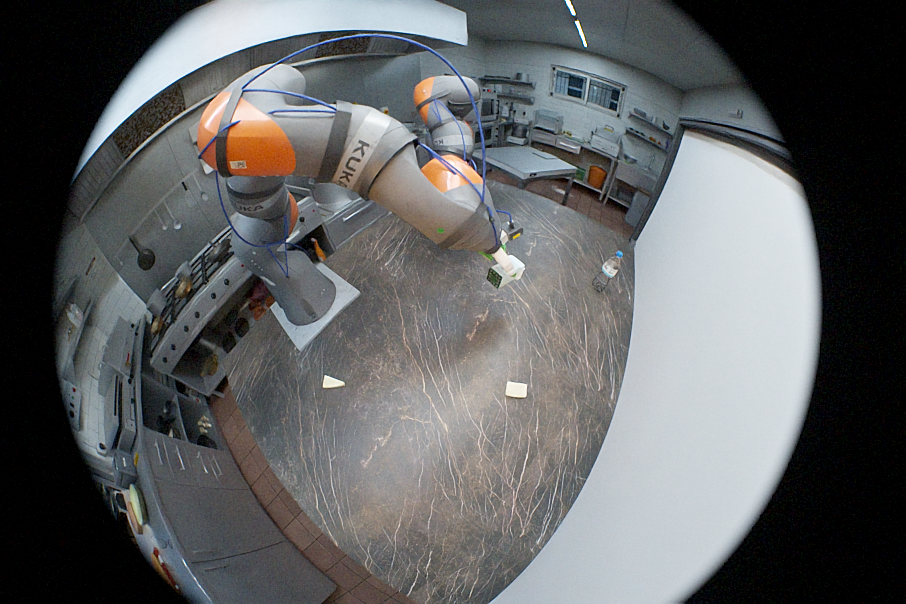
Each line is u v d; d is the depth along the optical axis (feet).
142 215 1.603
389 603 1.458
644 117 5.089
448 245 1.153
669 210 1.774
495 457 1.555
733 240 0.509
